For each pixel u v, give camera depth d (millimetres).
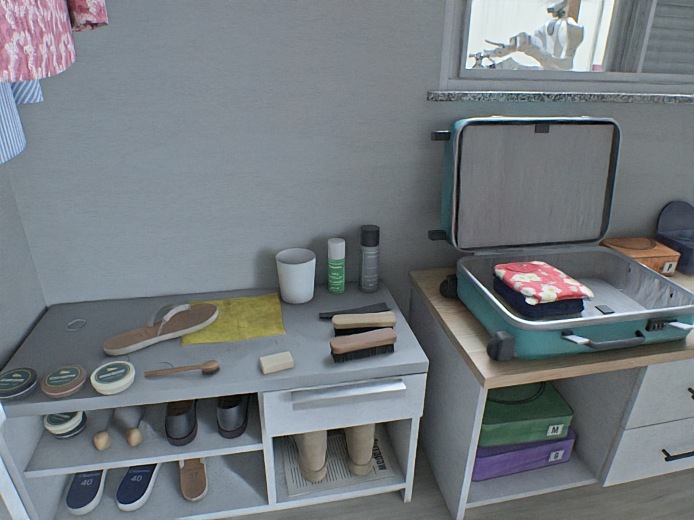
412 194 1257
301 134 1132
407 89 1136
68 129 1025
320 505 1187
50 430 1008
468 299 1104
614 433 1108
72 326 1084
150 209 1137
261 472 1187
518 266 1116
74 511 1046
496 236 1209
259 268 1260
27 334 1077
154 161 1091
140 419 1066
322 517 1155
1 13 458
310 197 1204
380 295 1245
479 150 1135
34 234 1106
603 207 1272
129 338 1013
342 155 1174
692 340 1021
